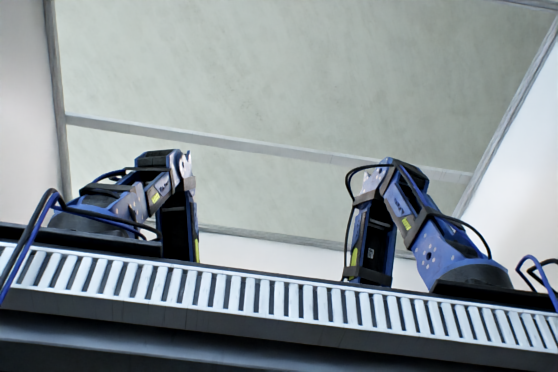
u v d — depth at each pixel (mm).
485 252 1532
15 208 1313
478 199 1620
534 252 1299
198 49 2207
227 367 460
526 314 501
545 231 1268
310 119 2411
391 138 2468
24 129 1297
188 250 1005
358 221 979
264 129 2449
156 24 2142
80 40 2192
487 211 1555
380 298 485
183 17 2122
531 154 1373
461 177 1641
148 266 468
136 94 2346
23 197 1355
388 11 2092
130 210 672
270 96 2340
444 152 2512
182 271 472
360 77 2274
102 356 452
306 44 2184
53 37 1356
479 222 1593
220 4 2086
